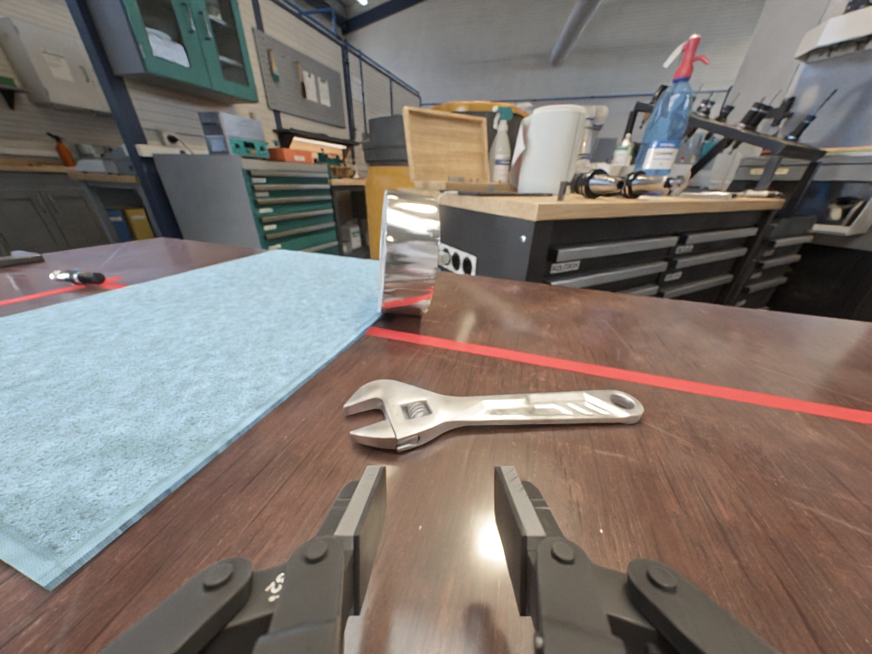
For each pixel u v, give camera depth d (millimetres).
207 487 152
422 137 950
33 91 2870
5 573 119
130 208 3546
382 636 105
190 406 198
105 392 208
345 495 98
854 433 200
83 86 3031
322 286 417
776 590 121
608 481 162
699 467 172
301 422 193
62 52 2877
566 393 213
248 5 2208
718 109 5348
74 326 292
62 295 370
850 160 1381
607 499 153
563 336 312
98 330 286
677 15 5035
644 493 156
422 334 307
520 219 552
